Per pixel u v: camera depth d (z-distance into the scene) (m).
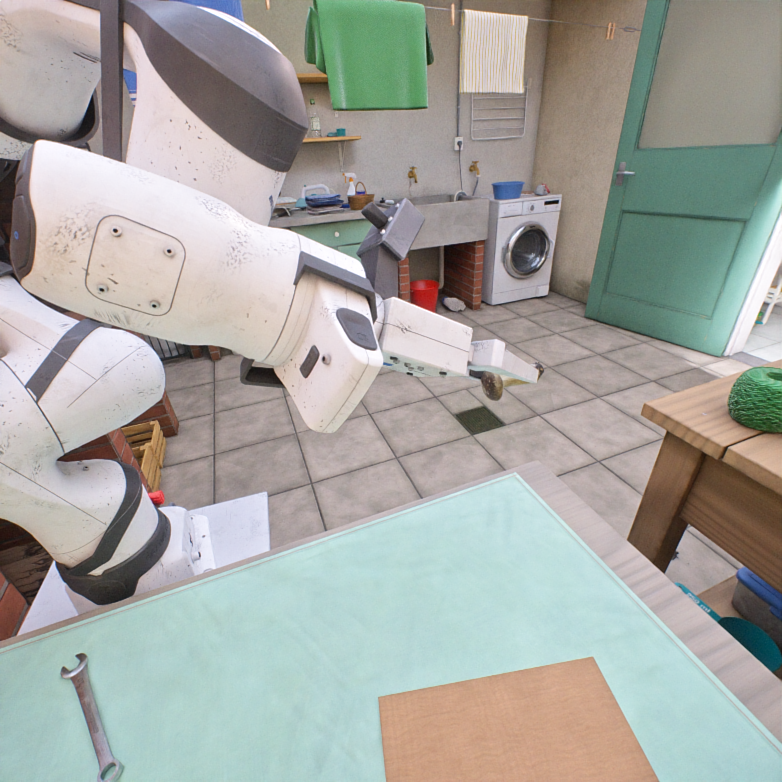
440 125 3.221
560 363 2.558
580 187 3.245
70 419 0.393
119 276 0.191
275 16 2.562
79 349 0.407
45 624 0.558
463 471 1.751
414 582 0.468
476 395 2.282
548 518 0.538
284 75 0.243
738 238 2.247
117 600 0.487
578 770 0.318
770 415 0.466
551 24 3.147
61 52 0.290
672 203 2.446
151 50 0.223
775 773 0.313
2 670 0.409
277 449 1.955
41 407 0.374
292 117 0.251
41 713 0.375
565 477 1.687
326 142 2.986
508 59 2.090
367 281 0.254
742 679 0.369
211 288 0.209
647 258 2.673
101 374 0.410
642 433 1.910
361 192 2.955
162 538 0.518
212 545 0.652
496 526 0.531
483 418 2.085
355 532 0.535
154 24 0.218
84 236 0.180
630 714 0.350
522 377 0.350
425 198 3.384
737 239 2.252
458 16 2.923
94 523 0.437
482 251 3.225
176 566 0.537
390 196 3.333
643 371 2.414
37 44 0.280
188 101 0.225
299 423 2.136
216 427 2.147
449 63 3.042
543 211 3.265
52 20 0.261
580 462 1.761
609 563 0.477
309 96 2.819
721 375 2.326
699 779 0.313
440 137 3.263
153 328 0.217
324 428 0.242
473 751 0.331
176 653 0.414
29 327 0.394
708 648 0.392
